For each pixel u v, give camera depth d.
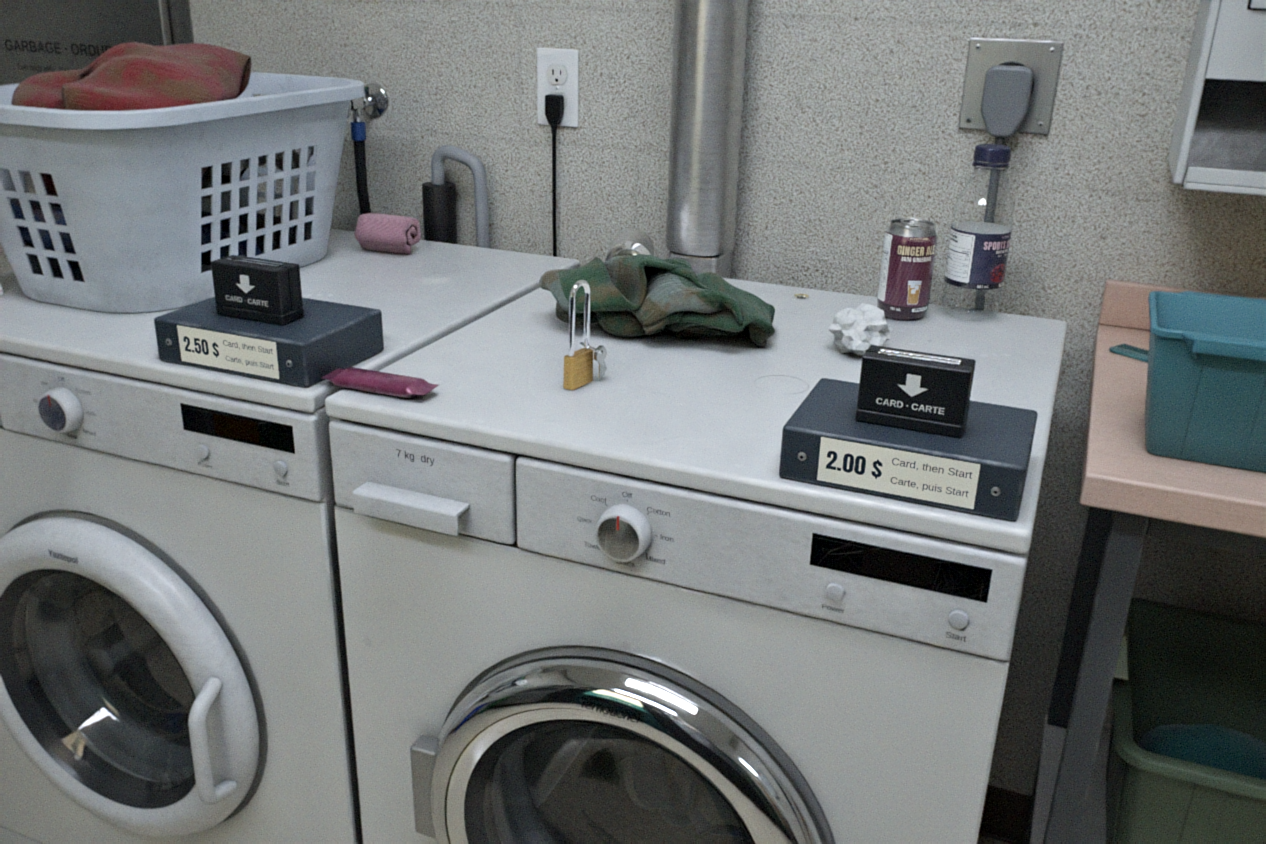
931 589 0.926
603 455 1.012
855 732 1.009
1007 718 1.767
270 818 1.392
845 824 1.048
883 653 0.970
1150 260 1.459
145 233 1.319
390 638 1.201
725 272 1.644
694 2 1.471
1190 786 1.208
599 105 1.684
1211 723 1.509
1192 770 1.185
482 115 1.767
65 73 1.394
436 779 1.182
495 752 1.155
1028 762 1.779
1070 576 1.647
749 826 1.038
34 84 1.365
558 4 1.655
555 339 1.313
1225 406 1.032
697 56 1.492
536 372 1.203
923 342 1.335
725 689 1.049
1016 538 0.885
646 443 1.028
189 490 1.245
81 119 1.213
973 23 1.445
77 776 1.461
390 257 1.665
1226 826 1.212
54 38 2.022
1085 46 1.404
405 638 1.192
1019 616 1.700
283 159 1.486
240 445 1.184
